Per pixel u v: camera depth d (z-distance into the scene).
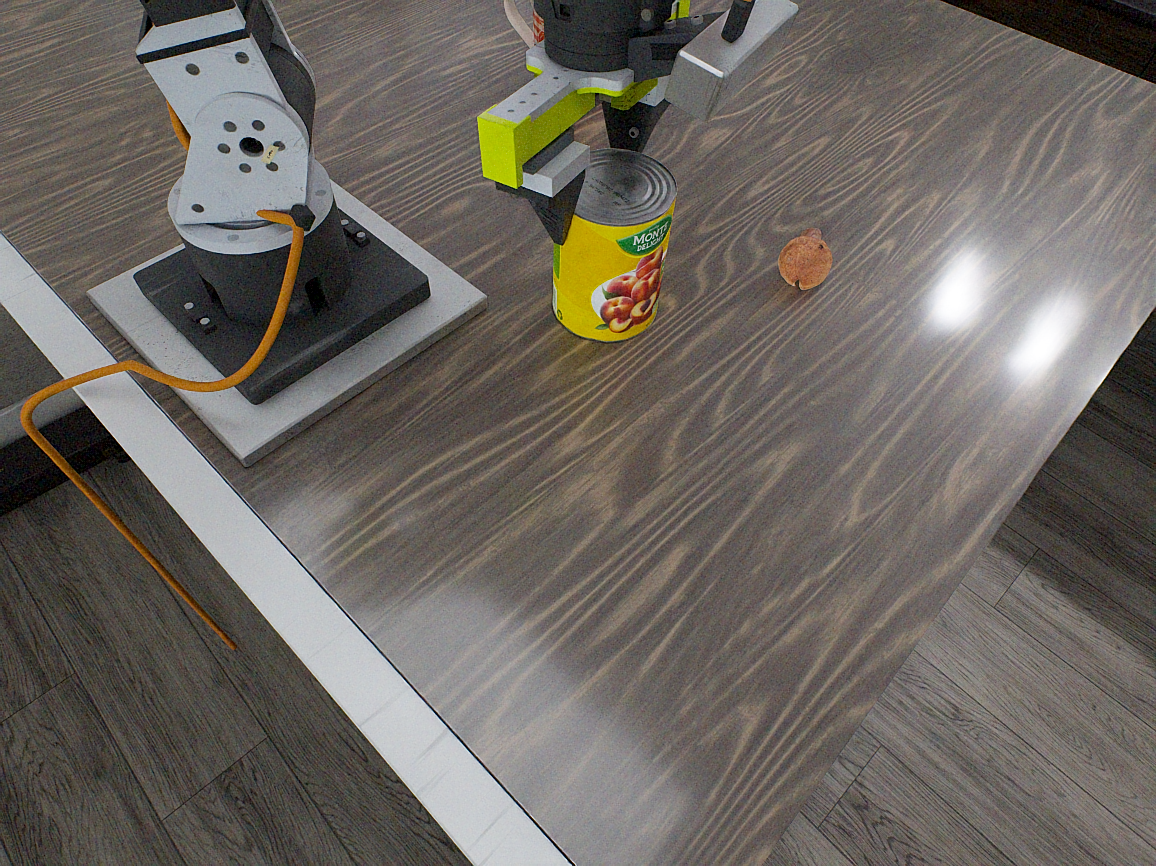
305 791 1.172
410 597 0.406
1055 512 1.523
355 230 0.528
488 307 0.537
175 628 1.317
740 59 0.342
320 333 0.479
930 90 0.733
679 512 0.443
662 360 0.513
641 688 0.382
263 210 0.425
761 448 0.473
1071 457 1.606
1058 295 0.566
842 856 1.146
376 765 1.198
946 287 0.567
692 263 0.572
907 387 0.507
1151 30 1.170
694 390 0.499
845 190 0.633
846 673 0.390
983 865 1.146
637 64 0.387
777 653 0.395
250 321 0.477
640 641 0.396
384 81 0.707
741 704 0.379
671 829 0.345
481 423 0.476
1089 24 1.223
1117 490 1.561
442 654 0.388
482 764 0.366
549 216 0.440
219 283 0.455
